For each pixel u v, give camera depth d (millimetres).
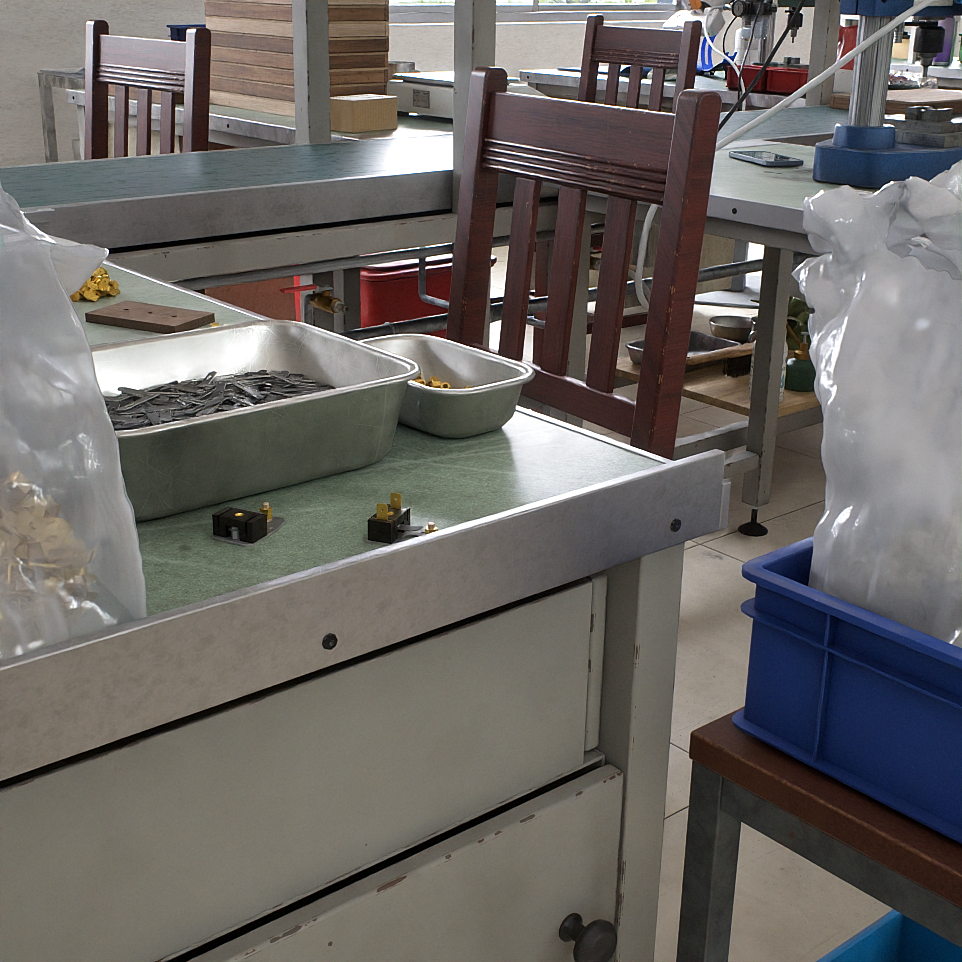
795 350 2969
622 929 960
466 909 846
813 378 2946
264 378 934
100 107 2887
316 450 837
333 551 753
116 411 854
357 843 798
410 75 2875
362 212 2084
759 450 2714
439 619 734
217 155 2279
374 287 2823
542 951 908
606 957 900
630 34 3667
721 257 4436
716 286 4460
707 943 1014
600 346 1608
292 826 761
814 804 901
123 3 4360
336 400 830
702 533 861
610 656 904
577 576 796
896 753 876
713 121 1451
